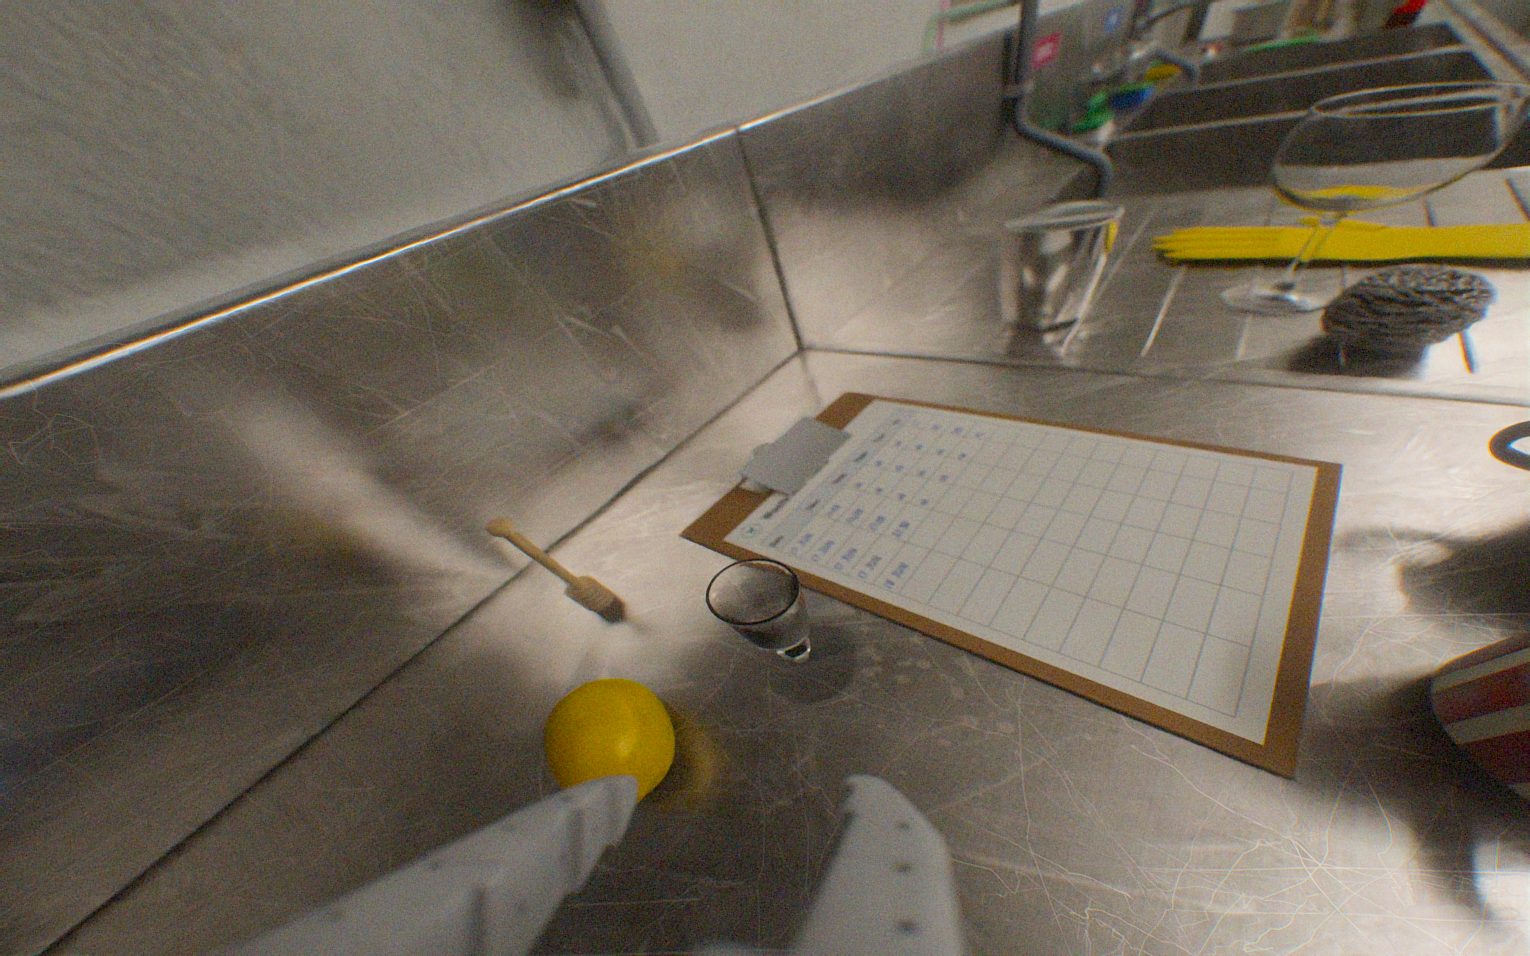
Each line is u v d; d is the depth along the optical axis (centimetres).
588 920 20.0
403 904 5.3
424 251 25.1
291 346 22.4
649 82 36.5
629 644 29.8
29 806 21.0
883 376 47.1
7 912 21.5
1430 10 139.4
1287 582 24.3
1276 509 27.5
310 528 25.3
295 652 26.7
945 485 34.0
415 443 27.8
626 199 32.6
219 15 21.0
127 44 19.6
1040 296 47.6
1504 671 16.6
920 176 62.6
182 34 20.4
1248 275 50.3
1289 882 17.0
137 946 22.6
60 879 22.5
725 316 43.7
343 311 23.4
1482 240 44.6
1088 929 17.1
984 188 80.6
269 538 24.2
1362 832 17.5
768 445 39.1
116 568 20.6
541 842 6.7
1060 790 20.2
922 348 49.7
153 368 19.5
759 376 50.6
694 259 38.8
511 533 25.7
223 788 26.3
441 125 28.0
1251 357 40.4
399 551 29.1
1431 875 16.5
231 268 23.7
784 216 45.3
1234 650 22.5
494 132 30.1
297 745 28.4
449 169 29.0
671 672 27.8
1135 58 100.5
